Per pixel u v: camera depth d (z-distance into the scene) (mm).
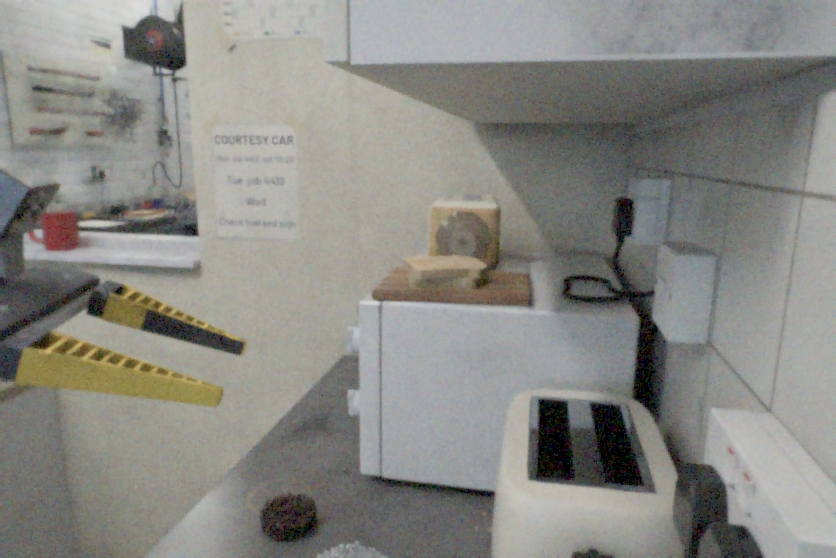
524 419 618
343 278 1332
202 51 1289
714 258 542
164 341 1463
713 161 577
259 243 1356
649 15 355
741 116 502
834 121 340
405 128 1234
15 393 1436
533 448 555
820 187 353
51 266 1485
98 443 1572
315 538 721
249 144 1310
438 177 1241
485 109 804
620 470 628
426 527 745
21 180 370
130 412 1529
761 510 312
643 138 987
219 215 1360
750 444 357
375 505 790
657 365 780
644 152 970
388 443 817
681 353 659
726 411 402
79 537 1654
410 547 707
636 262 989
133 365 375
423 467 813
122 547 1630
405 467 819
